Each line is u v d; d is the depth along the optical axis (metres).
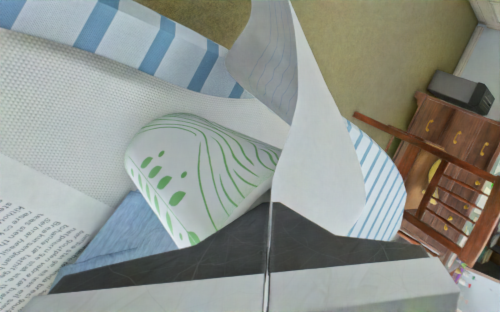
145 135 0.193
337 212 0.183
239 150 0.168
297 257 0.079
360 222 0.481
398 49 2.041
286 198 0.144
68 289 0.064
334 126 0.189
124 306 0.059
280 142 0.295
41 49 0.154
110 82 0.180
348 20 1.604
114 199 0.204
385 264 0.076
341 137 0.201
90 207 0.195
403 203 0.586
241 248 0.083
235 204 0.139
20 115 0.157
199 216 0.144
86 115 0.177
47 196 0.177
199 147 0.173
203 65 0.217
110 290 0.062
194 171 0.160
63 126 0.171
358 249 0.084
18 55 0.149
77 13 0.160
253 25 0.256
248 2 1.175
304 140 0.148
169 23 0.197
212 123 0.204
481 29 2.838
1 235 0.168
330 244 0.087
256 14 0.252
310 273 0.071
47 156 0.171
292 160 0.141
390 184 0.514
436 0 2.180
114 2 0.171
